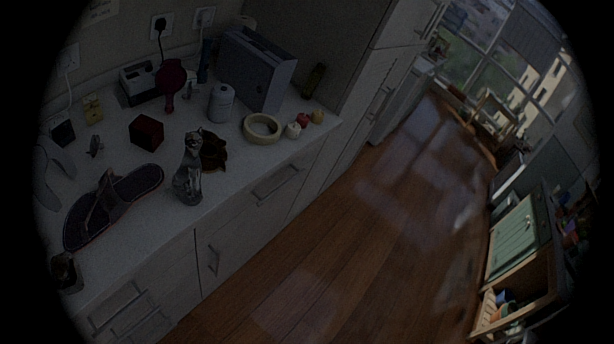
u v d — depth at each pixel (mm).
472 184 2700
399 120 2612
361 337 1215
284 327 1135
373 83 959
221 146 572
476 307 1571
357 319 1285
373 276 1506
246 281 1230
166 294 609
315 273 1398
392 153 2430
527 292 1372
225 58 698
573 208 1456
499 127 4106
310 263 1429
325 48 759
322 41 752
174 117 597
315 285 1349
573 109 1439
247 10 836
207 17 717
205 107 661
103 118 496
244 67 662
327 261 1474
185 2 622
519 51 3116
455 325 1417
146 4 506
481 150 3529
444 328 1382
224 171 549
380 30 639
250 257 1220
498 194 2393
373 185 2038
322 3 682
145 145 493
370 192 1975
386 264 1595
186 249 555
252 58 629
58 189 337
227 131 632
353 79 764
